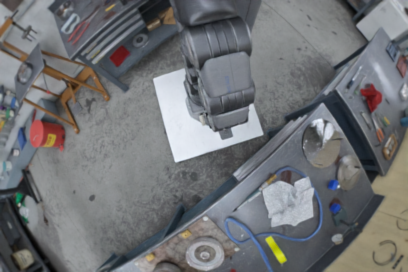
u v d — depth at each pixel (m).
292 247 0.712
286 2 1.801
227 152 1.631
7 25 0.462
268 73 1.700
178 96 0.754
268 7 1.786
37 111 1.405
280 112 1.664
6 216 1.219
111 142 1.636
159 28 1.515
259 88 1.685
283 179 0.744
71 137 1.639
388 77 0.800
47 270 1.262
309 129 0.749
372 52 0.815
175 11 0.255
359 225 0.658
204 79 0.156
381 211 0.592
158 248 0.700
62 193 1.578
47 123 1.386
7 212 1.286
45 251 1.477
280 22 1.764
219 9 0.121
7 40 0.610
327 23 1.782
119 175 1.607
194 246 0.686
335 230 0.716
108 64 1.484
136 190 1.595
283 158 0.753
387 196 0.622
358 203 0.728
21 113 1.259
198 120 0.707
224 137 0.328
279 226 0.724
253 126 0.743
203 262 0.678
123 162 1.619
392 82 0.797
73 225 1.542
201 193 1.597
